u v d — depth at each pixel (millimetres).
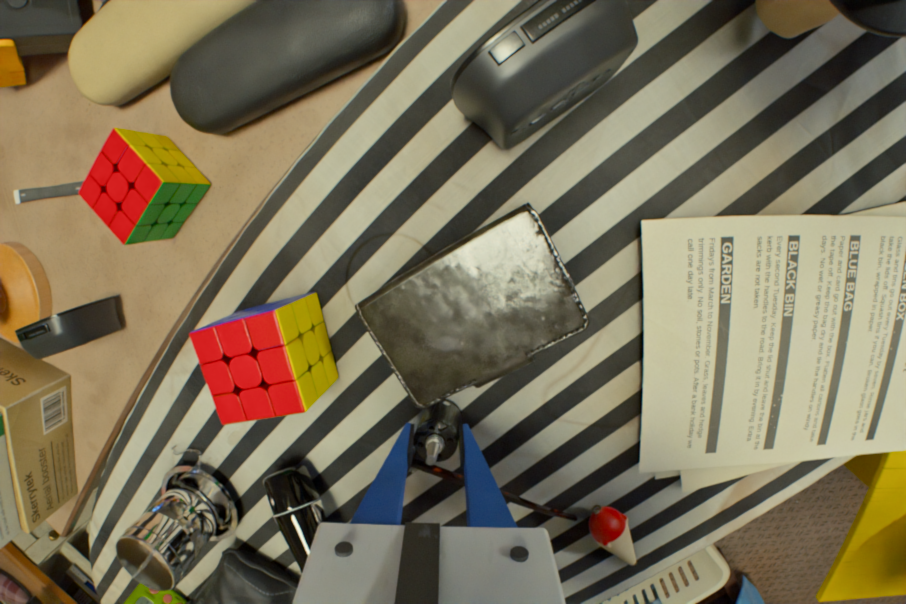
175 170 240
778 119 155
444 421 242
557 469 282
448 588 127
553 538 311
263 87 207
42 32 186
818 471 244
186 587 424
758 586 1225
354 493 320
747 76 148
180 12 182
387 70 180
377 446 297
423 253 227
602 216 201
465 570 133
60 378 368
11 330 340
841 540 1082
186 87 206
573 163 190
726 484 265
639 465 270
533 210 182
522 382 257
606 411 256
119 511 384
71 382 384
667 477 270
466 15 159
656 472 266
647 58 156
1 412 311
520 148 191
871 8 76
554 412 263
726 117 161
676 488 273
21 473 359
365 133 198
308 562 136
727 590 1174
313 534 292
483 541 143
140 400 314
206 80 203
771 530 1114
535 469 285
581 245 211
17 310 324
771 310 195
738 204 182
